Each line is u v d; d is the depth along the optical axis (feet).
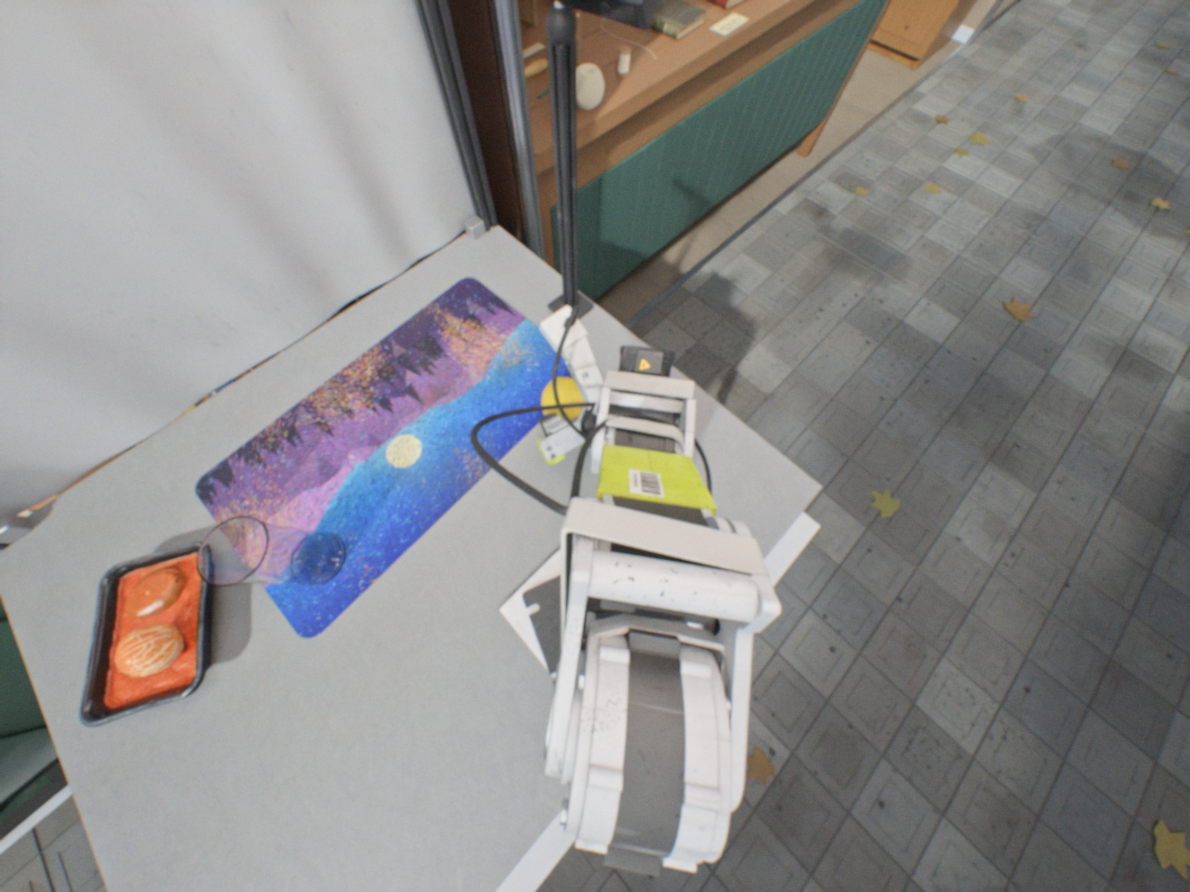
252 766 1.431
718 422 1.947
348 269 2.112
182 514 1.787
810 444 5.113
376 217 2.002
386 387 2.023
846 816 3.685
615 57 3.331
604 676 0.492
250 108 1.434
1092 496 4.829
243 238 1.667
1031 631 4.264
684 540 0.522
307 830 1.361
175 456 1.895
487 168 2.762
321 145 1.635
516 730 1.468
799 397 5.378
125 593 1.596
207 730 1.473
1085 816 3.670
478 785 1.406
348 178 1.787
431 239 2.326
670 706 0.469
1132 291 6.049
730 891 3.492
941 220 6.659
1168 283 6.106
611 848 0.484
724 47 3.481
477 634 1.592
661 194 4.604
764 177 7.098
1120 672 4.113
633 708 0.466
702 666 0.508
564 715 0.497
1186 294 6.020
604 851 0.469
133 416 1.823
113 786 1.411
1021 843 3.599
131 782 1.415
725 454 1.883
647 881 3.516
